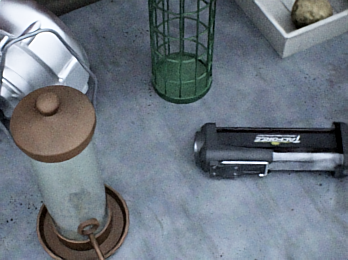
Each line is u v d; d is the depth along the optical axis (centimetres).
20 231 70.0
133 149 75.2
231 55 82.6
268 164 68.5
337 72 79.6
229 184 71.4
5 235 69.9
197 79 75.3
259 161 68.5
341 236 66.6
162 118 77.5
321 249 66.0
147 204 70.8
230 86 79.6
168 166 73.5
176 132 76.2
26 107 52.5
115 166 74.0
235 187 71.1
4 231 70.2
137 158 74.4
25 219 70.9
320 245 66.2
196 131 72.1
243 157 69.0
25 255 68.3
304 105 77.0
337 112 76.0
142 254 67.3
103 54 84.4
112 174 73.4
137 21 87.5
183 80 79.7
